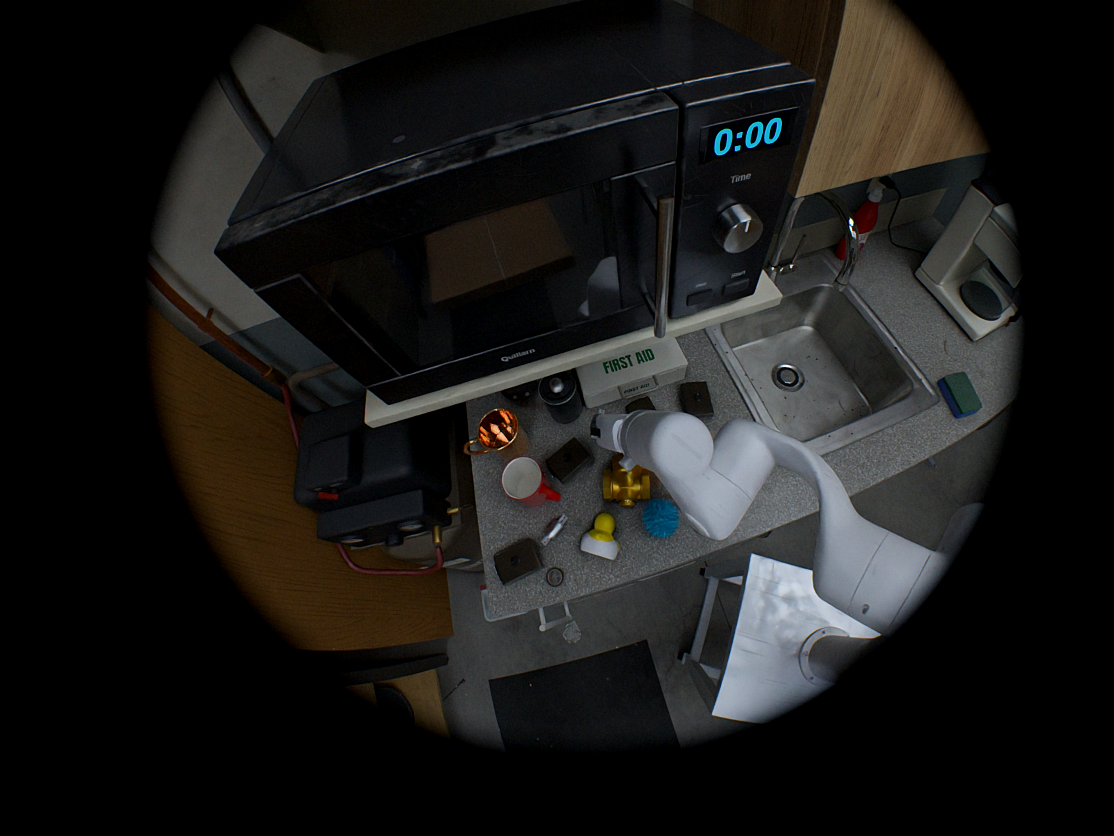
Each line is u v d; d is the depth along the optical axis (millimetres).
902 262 995
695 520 408
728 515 395
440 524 847
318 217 244
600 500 757
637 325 444
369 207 250
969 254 798
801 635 664
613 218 315
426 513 772
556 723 1132
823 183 448
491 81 321
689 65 288
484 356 412
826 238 1030
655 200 286
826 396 981
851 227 648
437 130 277
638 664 1227
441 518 830
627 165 279
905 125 404
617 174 283
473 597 1426
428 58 396
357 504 781
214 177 511
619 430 536
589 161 269
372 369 380
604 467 795
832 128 386
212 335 672
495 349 409
